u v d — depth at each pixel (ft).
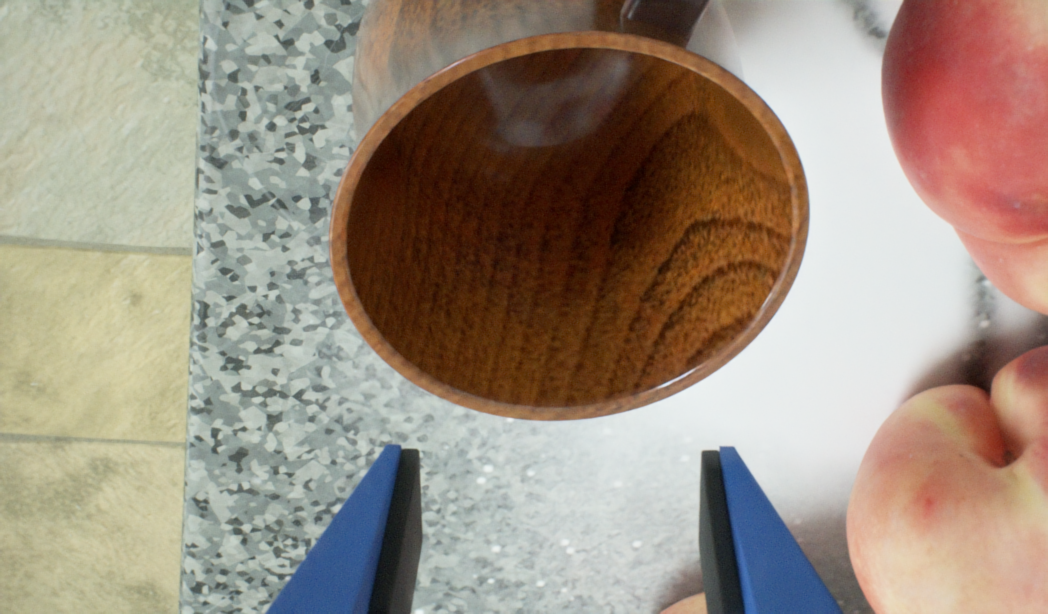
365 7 1.274
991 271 1.235
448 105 1.272
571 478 1.599
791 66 1.336
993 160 1.115
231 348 1.467
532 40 0.957
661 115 1.266
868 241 1.450
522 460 1.579
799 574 0.509
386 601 0.523
